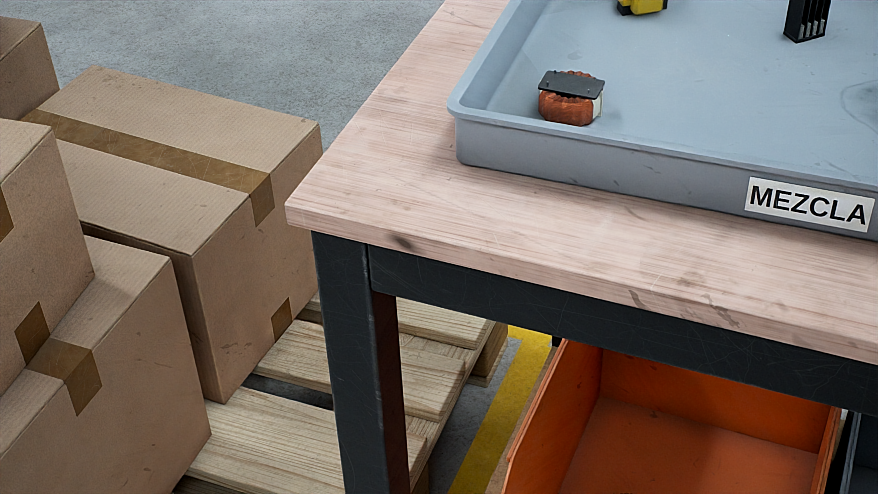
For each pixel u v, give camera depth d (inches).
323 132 90.80
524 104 32.38
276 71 97.61
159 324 53.55
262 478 58.62
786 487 54.08
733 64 33.52
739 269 27.28
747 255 27.63
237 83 96.44
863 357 25.81
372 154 31.15
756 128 31.16
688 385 55.91
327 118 92.20
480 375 69.73
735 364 27.87
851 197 27.18
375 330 32.17
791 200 27.78
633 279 27.15
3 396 47.12
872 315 26.00
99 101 65.85
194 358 60.85
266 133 62.96
